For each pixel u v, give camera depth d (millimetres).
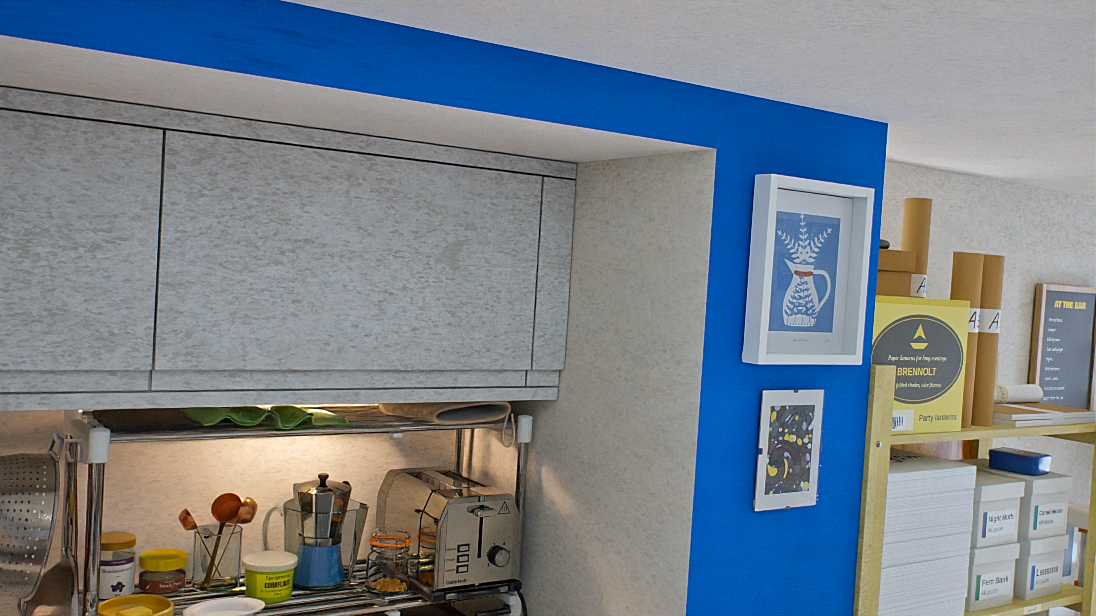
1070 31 1048
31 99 1305
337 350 1553
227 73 1106
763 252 1494
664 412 1558
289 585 1679
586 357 1735
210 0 1077
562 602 1771
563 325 1779
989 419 1964
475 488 1811
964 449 2341
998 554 1990
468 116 1312
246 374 1495
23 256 1311
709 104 1466
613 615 1648
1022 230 2453
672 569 1530
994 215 2387
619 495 1645
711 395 1503
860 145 1647
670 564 1534
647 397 1593
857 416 1685
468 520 1742
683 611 1506
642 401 1603
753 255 1511
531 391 1769
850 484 1685
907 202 2063
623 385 1646
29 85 1278
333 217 1537
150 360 1405
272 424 1622
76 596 1455
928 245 2060
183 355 1429
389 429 1695
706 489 1510
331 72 1155
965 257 1908
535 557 1848
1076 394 2594
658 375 1572
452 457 2089
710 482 1513
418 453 2046
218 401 1475
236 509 1805
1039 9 976
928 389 1809
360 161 1555
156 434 1493
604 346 1692
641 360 1609
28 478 1419
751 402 1549
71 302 1346
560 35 1203
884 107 1540
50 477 1435
